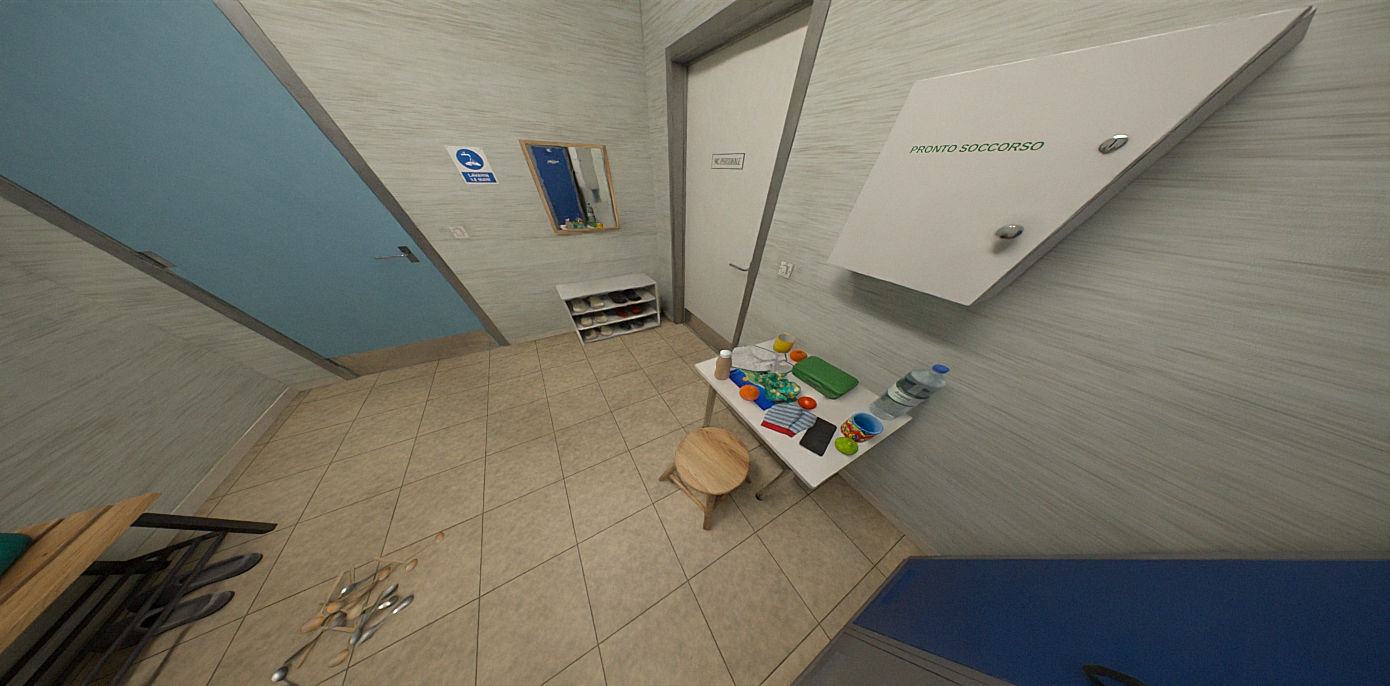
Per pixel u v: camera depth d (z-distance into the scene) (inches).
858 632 30.68
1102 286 18.76
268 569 37.35
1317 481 15.26
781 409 33.36
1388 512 14.07
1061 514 25.57
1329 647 11.32
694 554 40.21
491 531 41.95
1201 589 15.62
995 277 19.17
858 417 31.30
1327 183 12.52
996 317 24.04
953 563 31.61
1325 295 13.40
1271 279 14.27
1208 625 14.10
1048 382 22.86
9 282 36.78
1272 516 16.79
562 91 50.90
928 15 20.62
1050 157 15.36
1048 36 16.88
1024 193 16.64
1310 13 9.94
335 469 49.54
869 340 35.47
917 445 35.50
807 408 33.67
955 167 18.73
